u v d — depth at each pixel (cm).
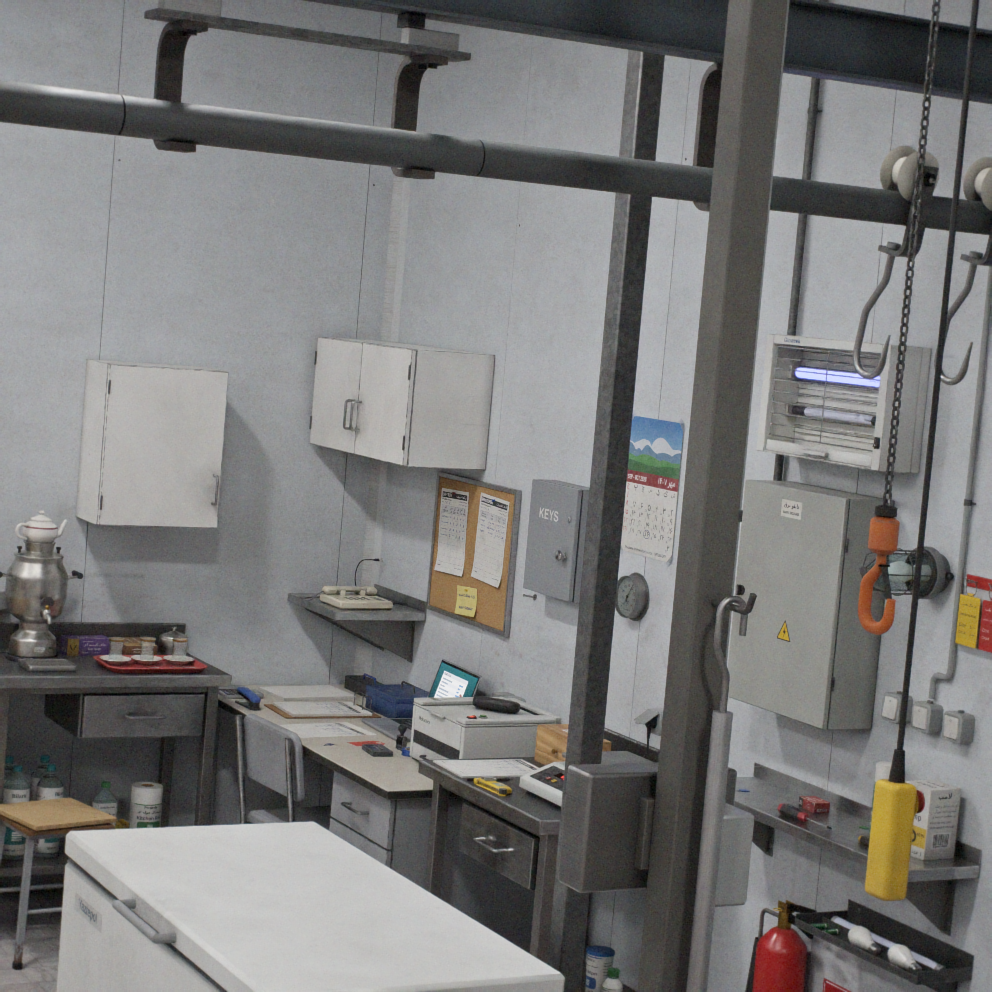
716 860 303.4
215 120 332.3
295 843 547.9
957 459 554.9
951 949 550.0
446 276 804.6
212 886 502.9
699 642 305.0
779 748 616.5
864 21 388.6
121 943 504.2
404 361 759.1
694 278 661.9
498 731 692.1
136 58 783.0
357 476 841.9
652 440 678.5
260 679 832.6
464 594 780.2
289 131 337.9
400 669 826.6
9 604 763.1
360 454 787.7
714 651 306.4
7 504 779.6
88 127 324.4
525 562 727.3
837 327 599.8
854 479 591.1
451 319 799.9
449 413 763.6
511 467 756.9
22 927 709.9
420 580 814.6
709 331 303.4
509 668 753.3
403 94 356.2
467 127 794.1
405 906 499.9
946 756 554.7
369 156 345.3
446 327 803.2
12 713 789.2
